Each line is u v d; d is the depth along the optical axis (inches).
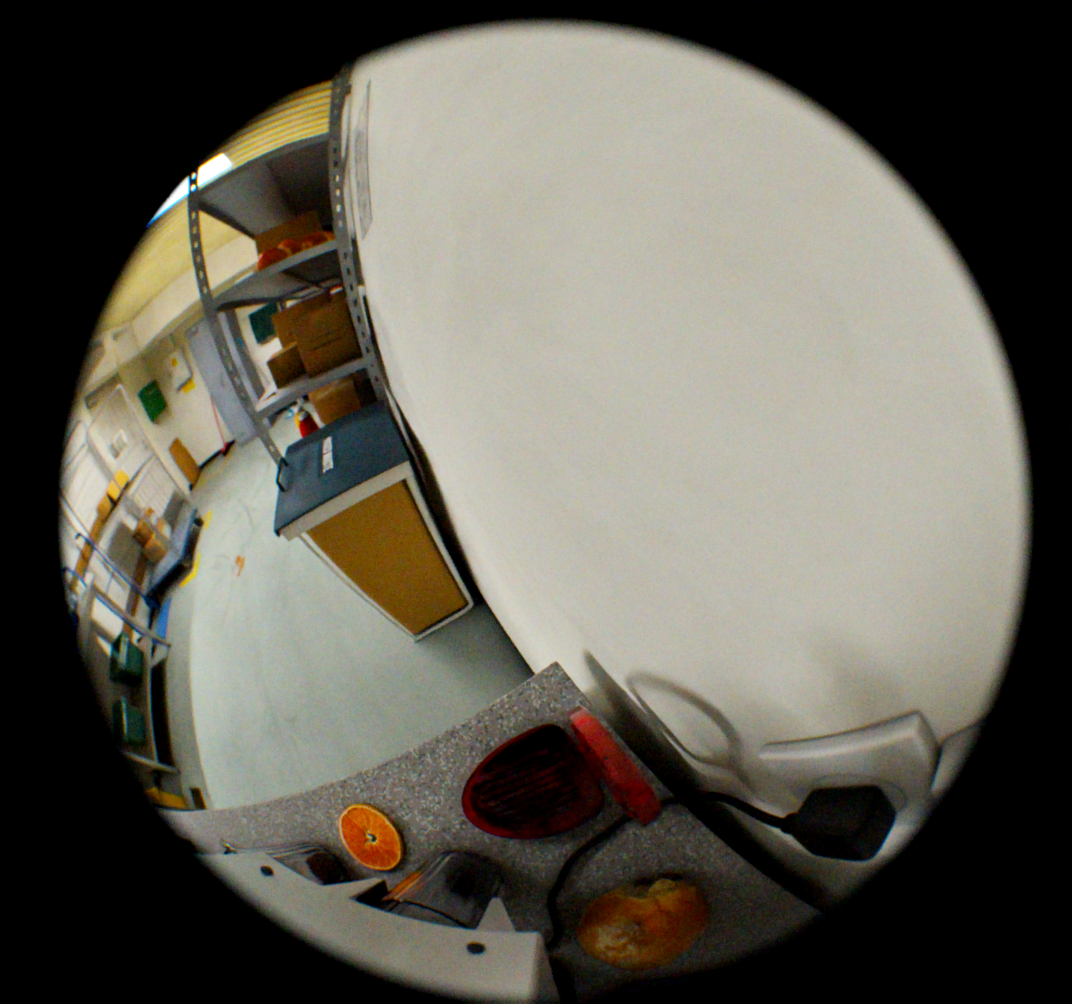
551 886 3.46
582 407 3.97
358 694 33.91
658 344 2.45
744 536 2.60
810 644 2.12
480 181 2.64
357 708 32.34
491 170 2.34
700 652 4.02
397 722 32.04
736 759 4.04
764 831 3.51
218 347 12.42
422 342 9.61
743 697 3.39
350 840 3.50
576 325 3.21
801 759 2.01
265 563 48.22
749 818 4.14
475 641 41.82
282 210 13.50
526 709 7.58
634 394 3.06
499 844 4.52
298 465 21.64
